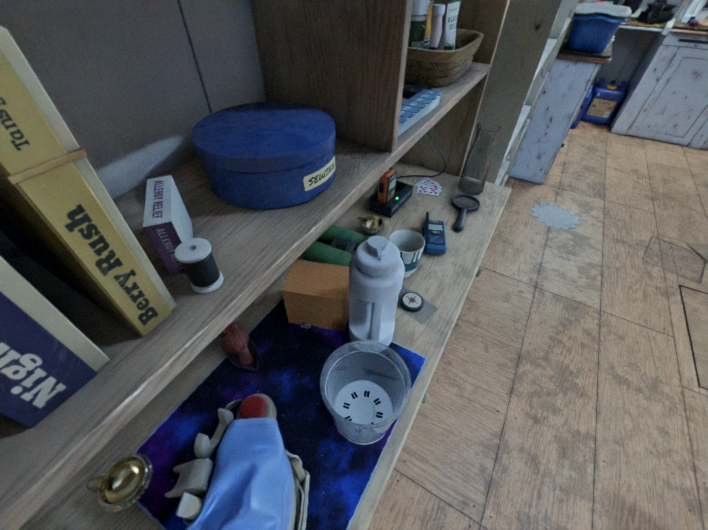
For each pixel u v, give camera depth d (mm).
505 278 1856
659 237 2139
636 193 2523
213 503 365
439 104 639
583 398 1365
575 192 2522
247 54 484
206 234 345
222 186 367
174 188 313
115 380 229
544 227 2201
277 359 609
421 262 802
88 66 328
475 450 1219
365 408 541
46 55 299
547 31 870
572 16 1870
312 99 498
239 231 349
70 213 180
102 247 201
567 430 1274
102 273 207
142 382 228
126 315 233
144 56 368
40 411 205
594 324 1636
